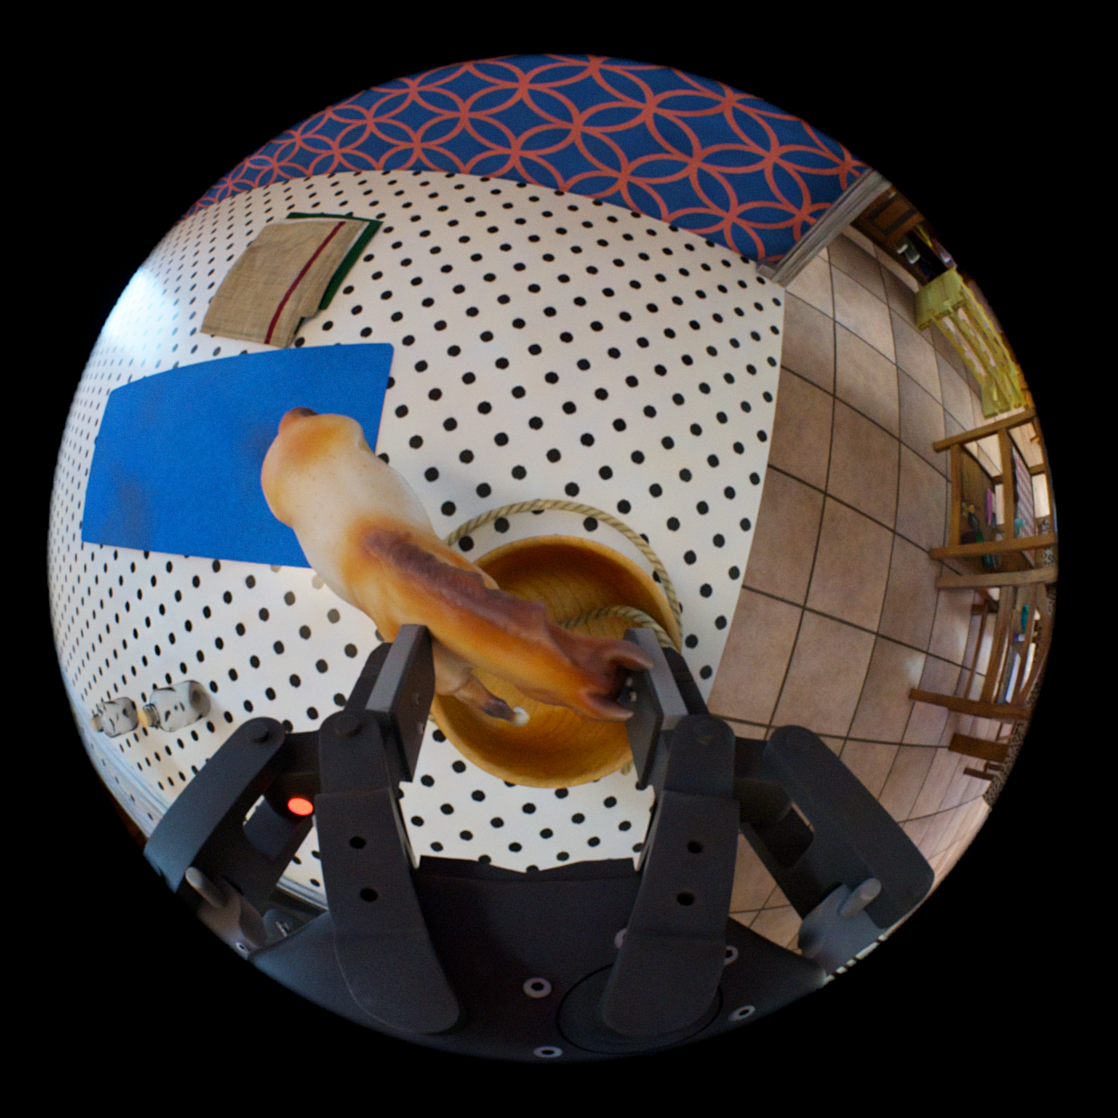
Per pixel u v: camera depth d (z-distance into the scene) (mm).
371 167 368
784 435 1177
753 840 77
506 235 387
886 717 1178
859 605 1179
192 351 345
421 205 380
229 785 57
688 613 383
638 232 402
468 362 375
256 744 68
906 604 1205
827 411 1202
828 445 1194
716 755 75
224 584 342
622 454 385
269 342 352
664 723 88
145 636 326
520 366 380
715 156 276
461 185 386
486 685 336
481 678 335
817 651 1154
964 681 1242
